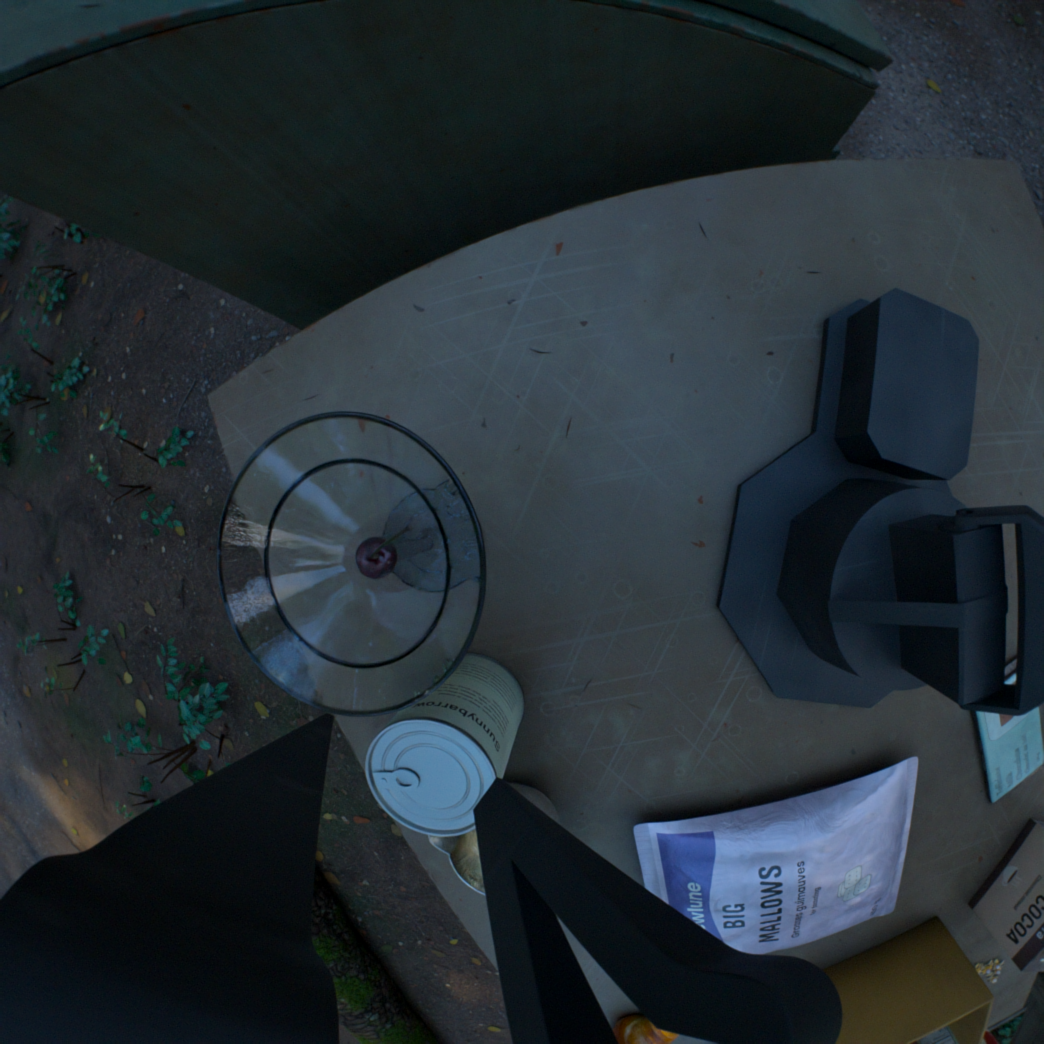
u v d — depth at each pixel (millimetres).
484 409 302
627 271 273
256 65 124
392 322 284
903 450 250
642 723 362
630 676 352
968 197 231
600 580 333
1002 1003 511
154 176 157
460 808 261
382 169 261
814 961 445
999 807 387
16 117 71
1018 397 279
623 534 324
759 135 323
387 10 124
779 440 303
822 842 339
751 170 244
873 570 244
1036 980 769
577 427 305
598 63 208
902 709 356
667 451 308
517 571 333
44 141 90
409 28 141
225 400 297
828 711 357
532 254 271
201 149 160
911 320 226
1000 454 294
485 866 92
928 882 414
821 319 276
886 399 242
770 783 376
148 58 88
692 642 344
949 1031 323
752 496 305
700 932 71
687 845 358
